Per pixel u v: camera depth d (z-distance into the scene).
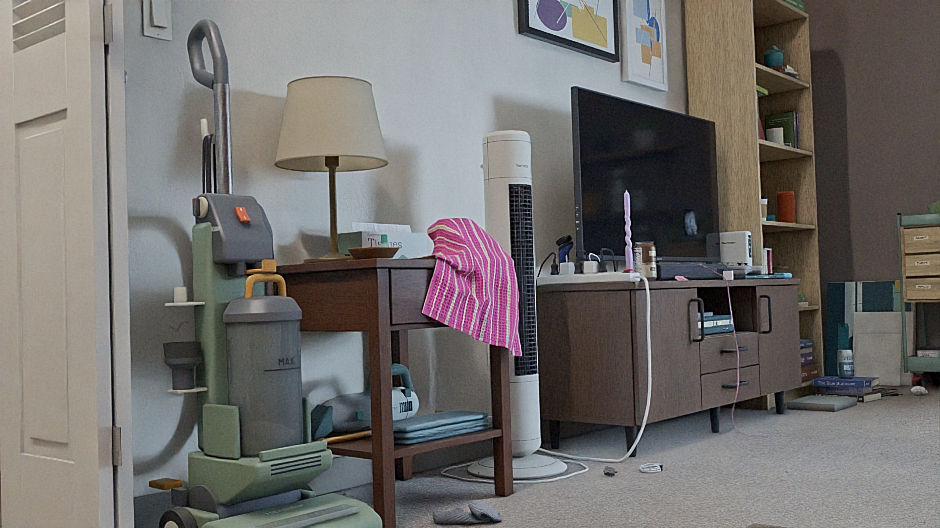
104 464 1.620
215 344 1.834
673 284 2.834
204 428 1.801
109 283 1.661
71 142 1.672
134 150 2.020
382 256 2.035
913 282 4.138
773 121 4.221
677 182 3.411
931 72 4.476
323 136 2.119
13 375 1.814
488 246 2.260
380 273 1.972
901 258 4.195
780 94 4.256
